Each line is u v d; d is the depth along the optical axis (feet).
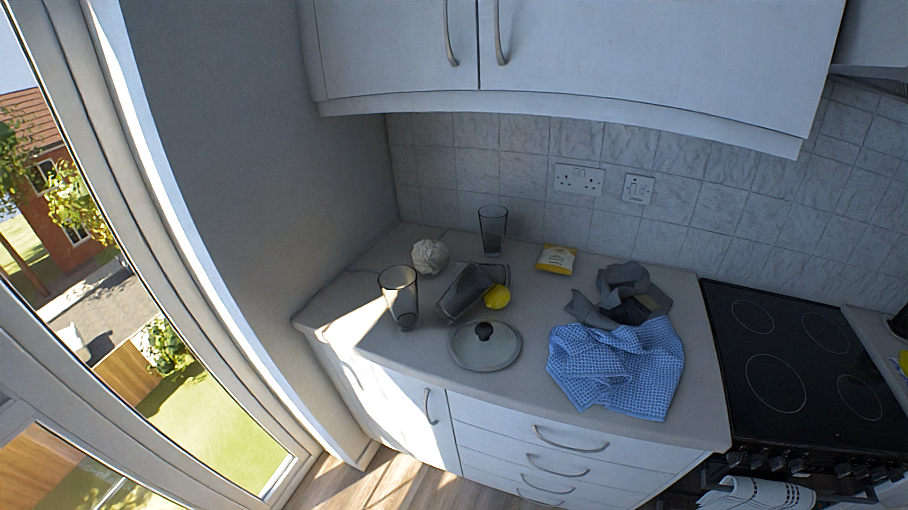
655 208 2.779
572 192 2.996
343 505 3.581
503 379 2.076
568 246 3.385
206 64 1.403
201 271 2.032
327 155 2.649
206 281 2.100
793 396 1.679
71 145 1.149
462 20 1.600
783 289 2.593
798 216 2.177
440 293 2.832
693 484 2.051
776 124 1.252
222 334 2.580
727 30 1.119
